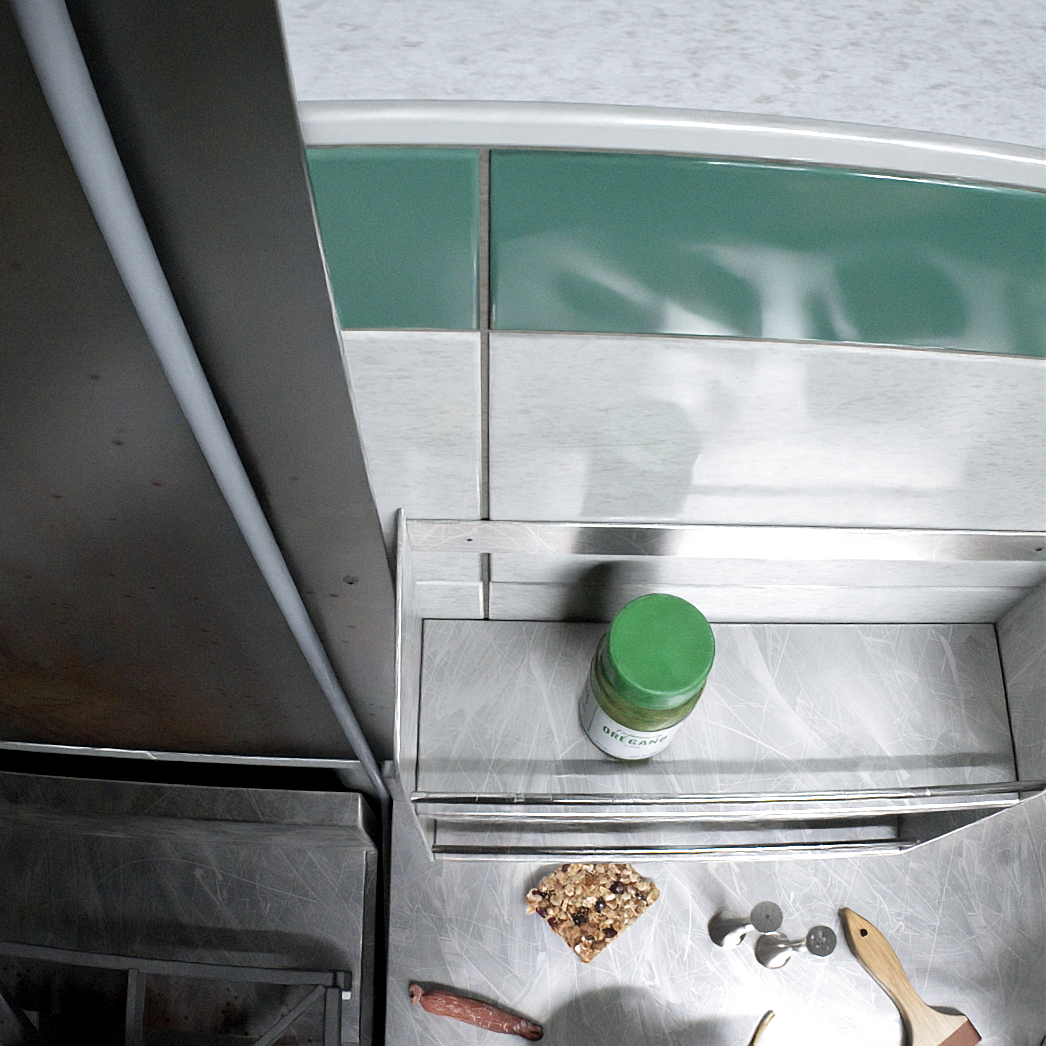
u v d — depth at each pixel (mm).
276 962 912
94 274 281
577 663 537
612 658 422
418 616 515
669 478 404
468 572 490
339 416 355
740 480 405
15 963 892
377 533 442
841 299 300
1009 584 506
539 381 343
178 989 894
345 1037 885
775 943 818
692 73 232
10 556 466
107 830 914
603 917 839
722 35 221
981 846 890
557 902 843
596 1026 818
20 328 303
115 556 465
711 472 400
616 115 238
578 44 225
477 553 470
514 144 246
